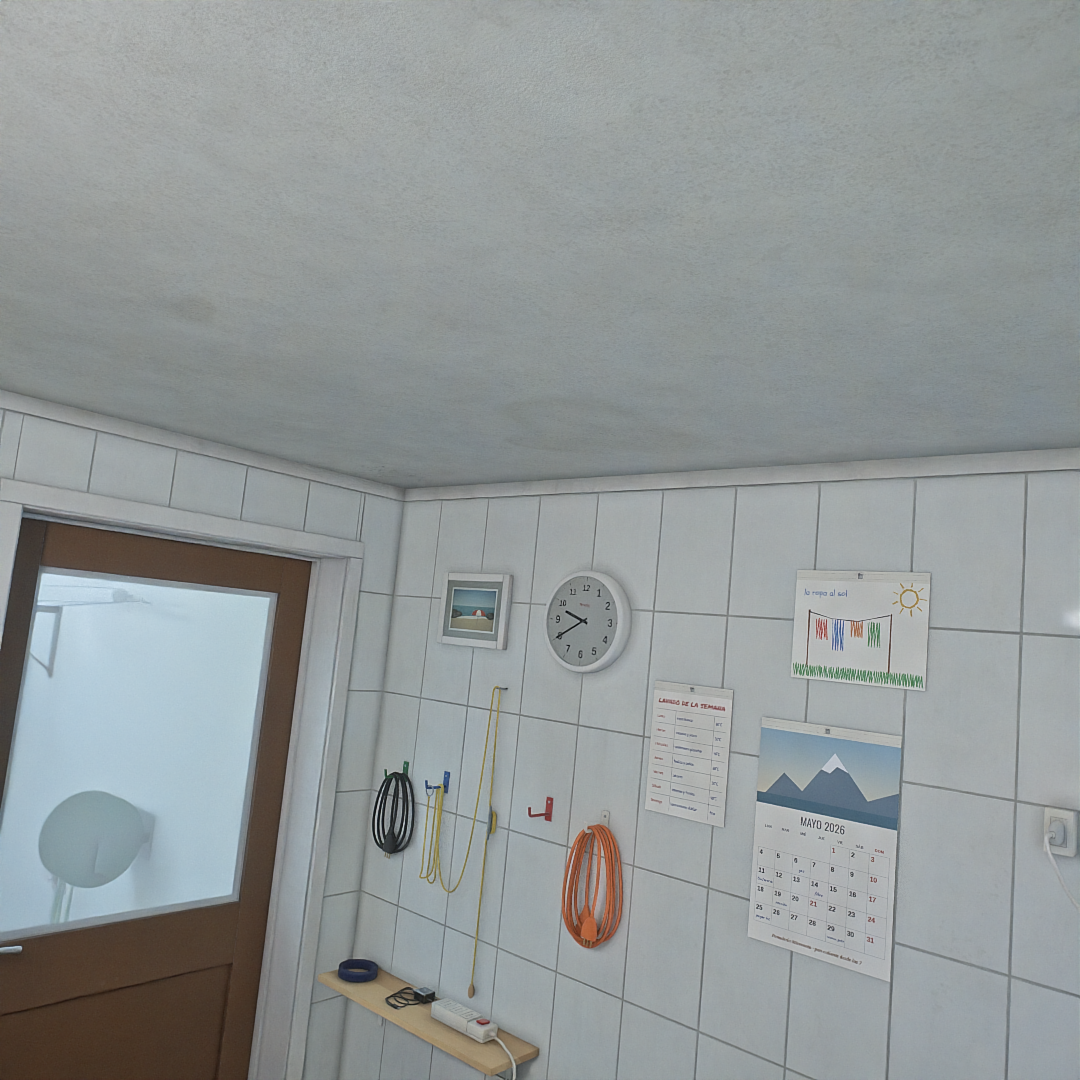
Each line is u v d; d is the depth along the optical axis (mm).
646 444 1917
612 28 637
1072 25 592
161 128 829
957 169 772
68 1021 2260
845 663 1845
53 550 2224
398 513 2852
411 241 1021
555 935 2229
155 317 1380
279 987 2601
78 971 2266
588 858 2179
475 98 736
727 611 2049
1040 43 612
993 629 1675
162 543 2433
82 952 2273
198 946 2507
